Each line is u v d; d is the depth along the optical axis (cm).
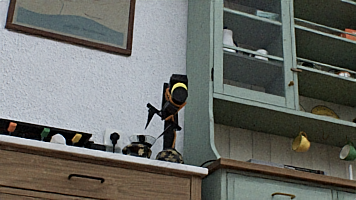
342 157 299.4
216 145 289.1
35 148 207.7
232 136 294.9
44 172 206.6
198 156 262.5
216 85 268.9
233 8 328.3
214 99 267.7
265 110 277.2
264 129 298.9
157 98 289.2
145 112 283.5
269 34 310.4
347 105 332.2
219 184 230.4
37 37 276.6
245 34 311.2
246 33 310.3
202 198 243.1
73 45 282.4
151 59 296.7
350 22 344.1
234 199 228.3
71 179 209.5
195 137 270.3
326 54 327.9
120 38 293.2
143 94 287.0
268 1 327.3
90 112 272.2
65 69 275.8
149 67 294.4
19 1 279.1
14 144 204.6
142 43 298.3
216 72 271.7
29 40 274.3
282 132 301.9
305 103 321.9
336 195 248.8
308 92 318.4
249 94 274.3
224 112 280.9
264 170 235.3
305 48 322.6
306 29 305.7
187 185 226.5
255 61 288.5
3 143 204.1
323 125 291.6
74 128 266.1
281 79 299.9
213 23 283.2
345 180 249.4
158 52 300.0
